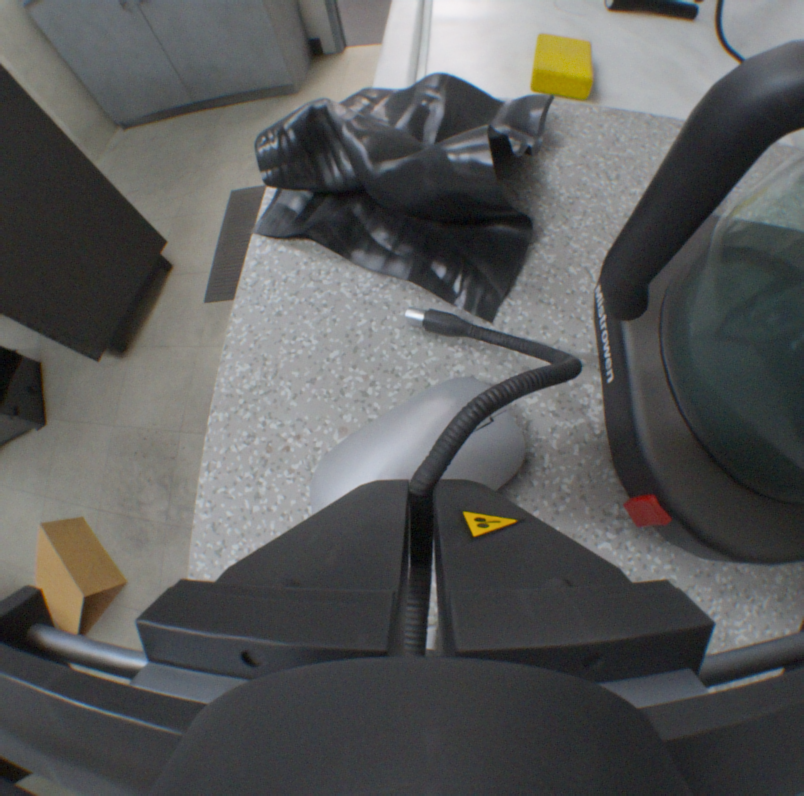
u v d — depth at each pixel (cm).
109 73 134.8
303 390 21.4
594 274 21.5
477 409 11.6
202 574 19.3
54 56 121.1
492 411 11.8
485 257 21.7
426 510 11.5
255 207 141.0
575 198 23.0
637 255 9.6
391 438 17.5
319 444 20.5
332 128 20.8
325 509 10.2
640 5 38.2
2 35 93.1
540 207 23.0
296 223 24.0
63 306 97.8
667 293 16.2
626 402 15.8
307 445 20.6
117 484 118.1
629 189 22.9
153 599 107.2
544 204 23.1
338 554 7.8
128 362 129.7
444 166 17.1
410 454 16.8
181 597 5.0
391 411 19.2
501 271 21.4
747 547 13.0
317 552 7.9
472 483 12.0
